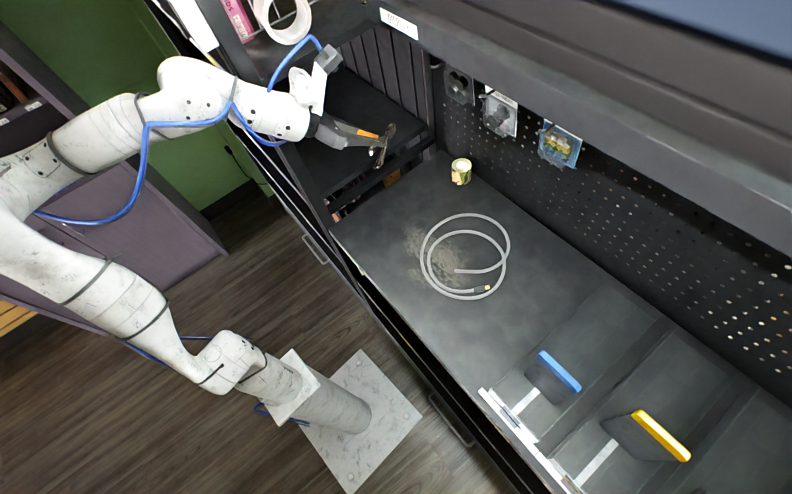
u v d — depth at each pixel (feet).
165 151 6.219
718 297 1.981
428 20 1.748
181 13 1.576
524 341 2.410
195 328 6.388
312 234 5.716
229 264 6.995
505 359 2.369
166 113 1.551
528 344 2.396
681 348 2.242
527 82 1.463
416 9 1.816
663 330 2.320
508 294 2.592
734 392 2.094
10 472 5.575
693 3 0.253
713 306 2.044
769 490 1.849
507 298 2.578
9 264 1.539
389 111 3.552
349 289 6.340
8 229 1.495
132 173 5.037
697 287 2.053
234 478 5.081
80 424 5.802
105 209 5.131
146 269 6.173
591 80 0.332
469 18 0.404
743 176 1.067
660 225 1.999
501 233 2.857
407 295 2.702
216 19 1.657
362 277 4.032
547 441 2.104
